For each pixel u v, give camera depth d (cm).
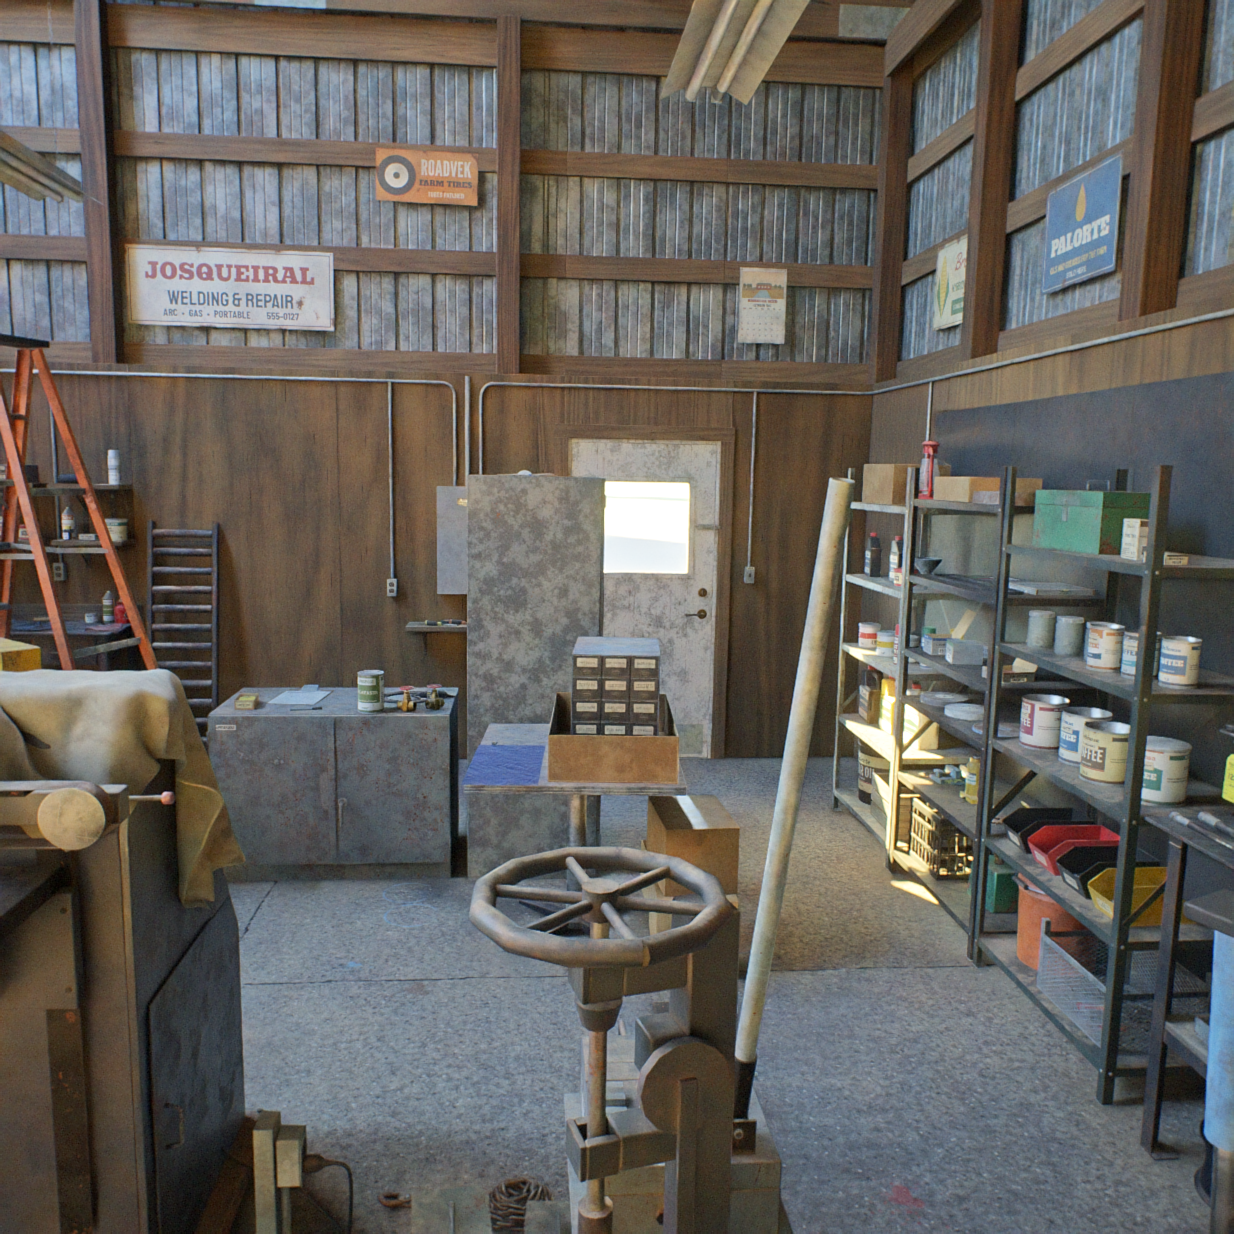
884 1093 316.9
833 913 447.0
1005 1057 337.9
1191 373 345.1
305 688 508.5
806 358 674.6
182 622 645.2
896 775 486.2
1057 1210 267.5
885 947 415.5
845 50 645.3
